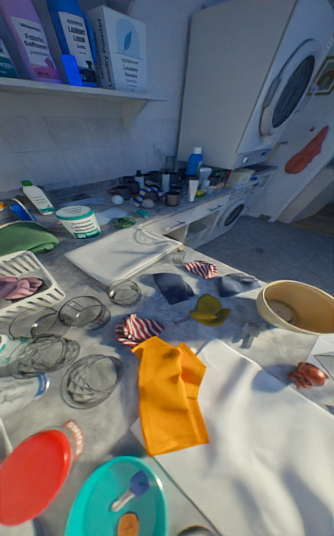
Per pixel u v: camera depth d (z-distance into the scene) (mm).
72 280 507
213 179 1155
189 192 961
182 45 875
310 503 216
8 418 275
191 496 221
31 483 180
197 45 850
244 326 400
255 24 701
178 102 1079
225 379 319
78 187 1044
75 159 933
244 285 494
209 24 778
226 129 1023
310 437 261
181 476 233
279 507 213
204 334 389
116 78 675
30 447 200
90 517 207
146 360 330
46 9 562
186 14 798
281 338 386
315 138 1541
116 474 232
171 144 1275
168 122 1131
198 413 280
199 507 215
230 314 430
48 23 583
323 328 350
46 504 171
